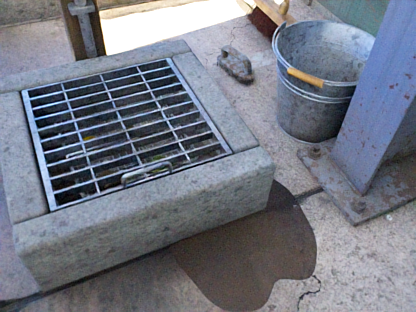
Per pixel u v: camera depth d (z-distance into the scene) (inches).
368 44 42.64
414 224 38.64
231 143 35.54
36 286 33.01
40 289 32.86
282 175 42.04
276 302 32.97
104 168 33.91
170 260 35.05
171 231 34.25
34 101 38.70
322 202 39.91
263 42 58.56
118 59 42.91
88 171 33.35
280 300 33.10
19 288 32.84
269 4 56.70
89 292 32.85
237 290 33.44
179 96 40.07
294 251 36.09
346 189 40.10
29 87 39.57
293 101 41.11
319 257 35.87
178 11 63.34
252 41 58.61
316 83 36.52
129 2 64.19
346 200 39.19
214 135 36.53
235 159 34.19
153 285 33.48
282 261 35.38
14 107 37.26
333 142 44.41
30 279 33.38
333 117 41.10
